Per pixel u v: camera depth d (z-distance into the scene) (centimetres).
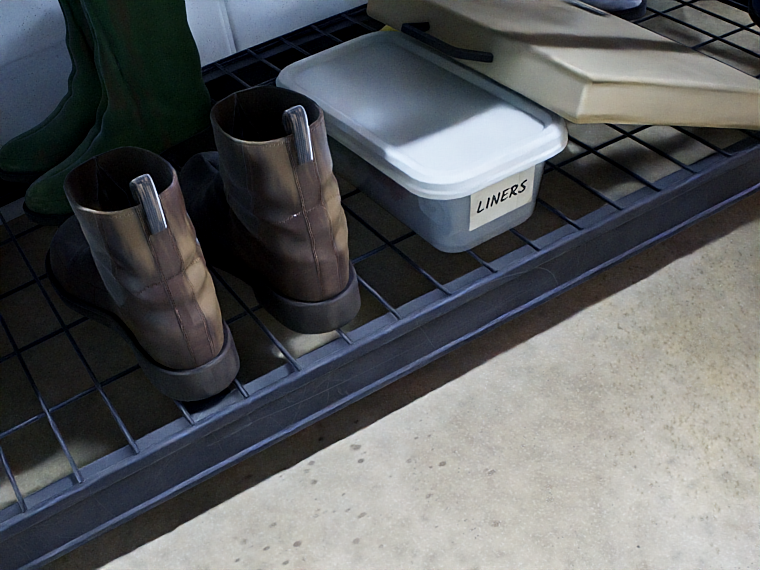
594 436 78.0
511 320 89.4
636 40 85.2
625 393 80.6
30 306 105.9
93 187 67.2
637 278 90.3
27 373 79.1
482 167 70.3
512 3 88.5
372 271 98.3
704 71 79.4
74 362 97.5
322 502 78.8
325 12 121.5
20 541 69.9
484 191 73.7
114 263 63.6
